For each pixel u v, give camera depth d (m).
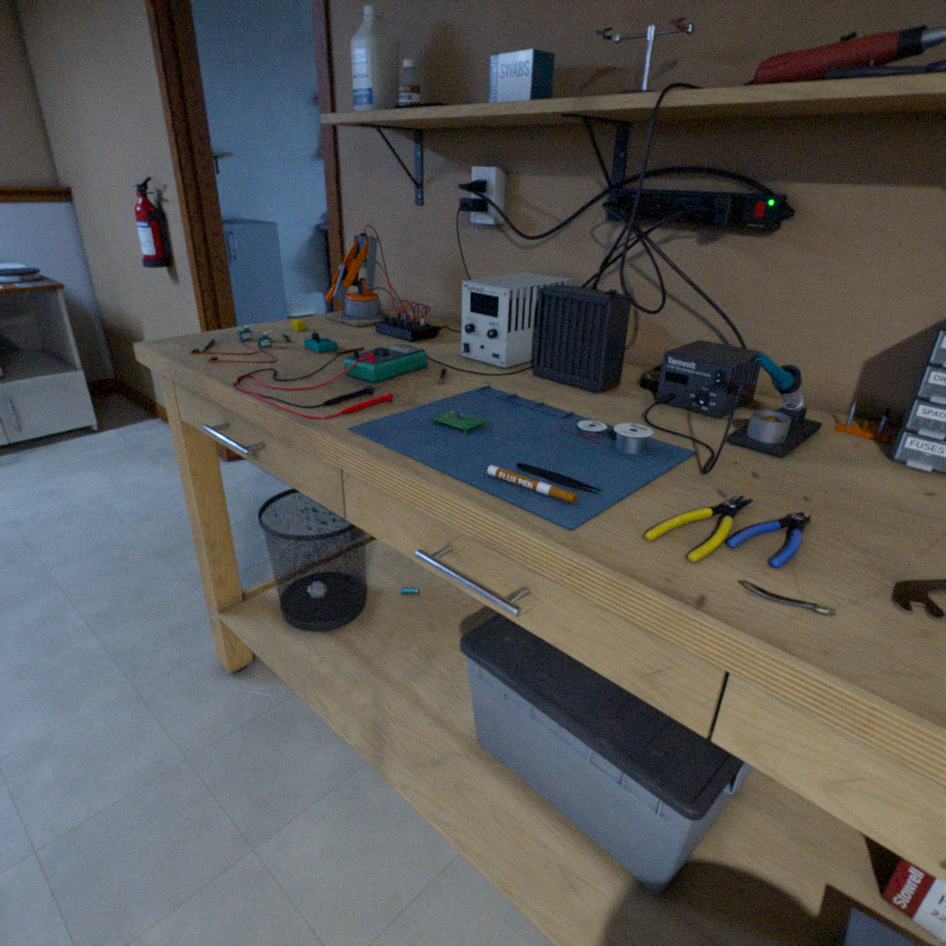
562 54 1.177
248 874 1.203
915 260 0.904
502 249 1.417
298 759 1.441
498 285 1.170
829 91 0.745
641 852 0.958
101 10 2.402
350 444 0.854
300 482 1.035
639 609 0.577
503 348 1.189
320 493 0.999
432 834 1.286
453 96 1.381
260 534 2.321
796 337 1.046
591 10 1.115
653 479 0.777
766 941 0.923
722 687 0.583
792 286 1.027
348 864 1.226
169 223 2.562
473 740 1.236
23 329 3.304
